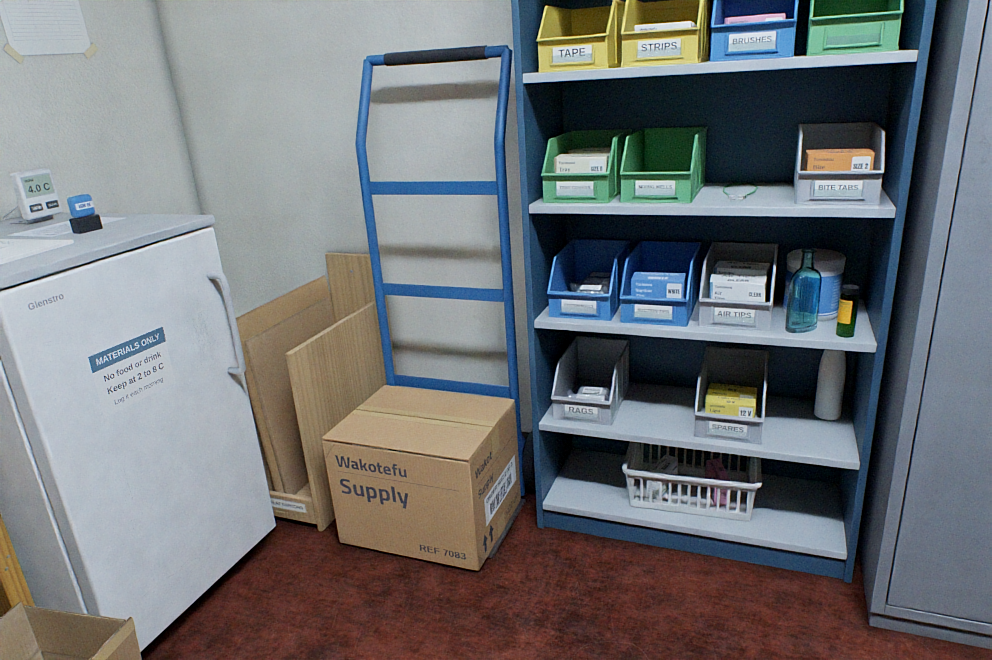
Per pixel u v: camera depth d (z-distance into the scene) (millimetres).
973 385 1181
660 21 1506
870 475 1524
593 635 1437
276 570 1689
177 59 2009
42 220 1545
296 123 1946
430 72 1758
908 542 1318
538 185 1538
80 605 1323
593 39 1352
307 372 1710
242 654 1447
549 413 1715
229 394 1578
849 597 1493
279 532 1831
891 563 1345
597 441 1957
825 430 1559
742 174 1576
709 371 1744
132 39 1907
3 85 1601
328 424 1810
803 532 1586
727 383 1739
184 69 2013
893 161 1314
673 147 1593
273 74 1917
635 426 1629
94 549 1282
